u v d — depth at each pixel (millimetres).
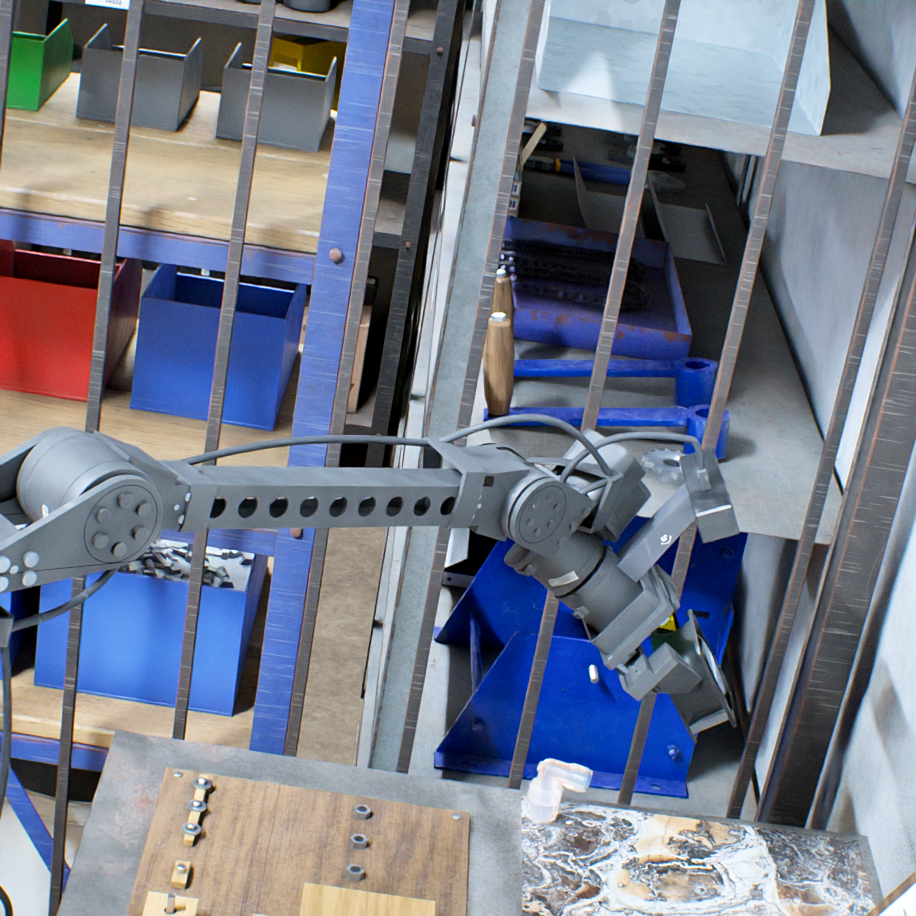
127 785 1719
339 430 1817
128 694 2061
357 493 1393
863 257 2219
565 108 1854
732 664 2610
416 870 1660
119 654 2041
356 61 1713
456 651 2473
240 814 1692
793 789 1950
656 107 1688
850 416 2170
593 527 1563
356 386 4132
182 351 2026
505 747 2248
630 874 1714
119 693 2060
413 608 2011
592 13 2237
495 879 1681
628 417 2102
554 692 2219
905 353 1760
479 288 1871
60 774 1978
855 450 1930
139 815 1681
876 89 2185
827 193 2463
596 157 3177
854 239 2277
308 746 3242
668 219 2913
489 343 2072
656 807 2220
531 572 1582
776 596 2407
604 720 2236
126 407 2056
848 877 1758
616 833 1770
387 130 1701
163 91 1993
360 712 3364
